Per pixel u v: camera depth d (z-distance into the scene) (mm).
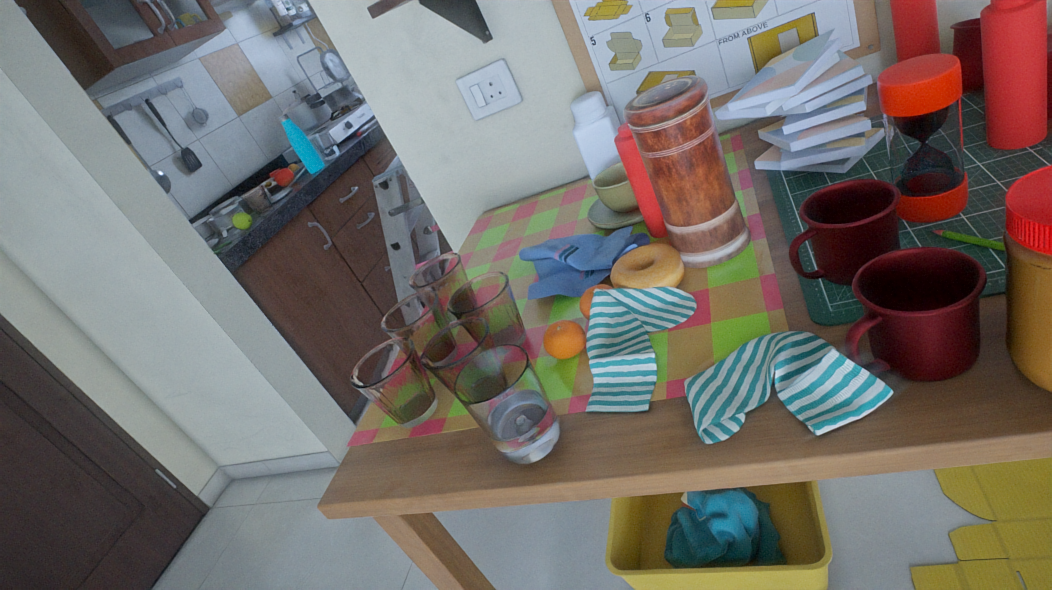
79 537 1771
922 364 443
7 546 1605
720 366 565
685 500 1216
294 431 1977
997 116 627
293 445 2032
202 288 1705
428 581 1452
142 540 1932
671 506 1321
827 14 904
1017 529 977
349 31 1107
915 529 1055
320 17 1104
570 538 1374
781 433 477
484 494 574
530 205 1161
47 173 1517
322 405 2022
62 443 1796
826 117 752
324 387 2085
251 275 1910
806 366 519
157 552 1966
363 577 1557
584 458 551
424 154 1230
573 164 1167
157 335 1832
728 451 486
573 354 675
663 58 999
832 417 458
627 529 1238
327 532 1772
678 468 494
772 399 510
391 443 708
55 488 1746
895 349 450
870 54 933
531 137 1153
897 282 488
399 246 2129
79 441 1833
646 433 542
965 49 747
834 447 445
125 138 2180
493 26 1043
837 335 536
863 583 1021
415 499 610
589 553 1318
